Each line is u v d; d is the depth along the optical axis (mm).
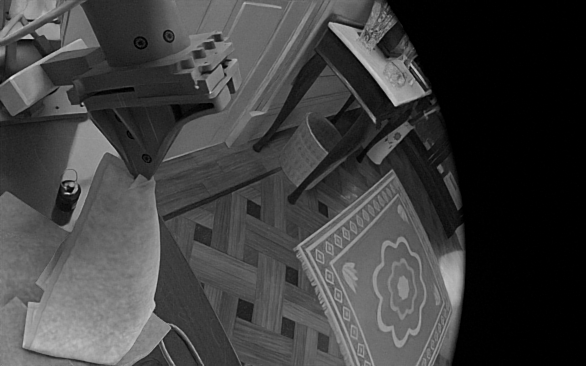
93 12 204
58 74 276
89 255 383
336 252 1469
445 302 1450
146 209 322
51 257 479
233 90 209
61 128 594
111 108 250
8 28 262
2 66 483
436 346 1312
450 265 1603
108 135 281
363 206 1623
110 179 316
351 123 1944
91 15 208
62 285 422
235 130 1549
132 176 308
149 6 186
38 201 539
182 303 497
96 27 212
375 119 932
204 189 1521
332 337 1304
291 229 1494
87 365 455
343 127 1907
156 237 355
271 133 1525
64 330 440
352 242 1508
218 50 197
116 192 319
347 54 928
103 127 277
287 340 1287
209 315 493
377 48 964
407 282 1462
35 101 277
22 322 456
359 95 963
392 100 802
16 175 553
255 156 1639
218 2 797
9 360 443
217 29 903
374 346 1291
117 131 284
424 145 1756
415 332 1338
